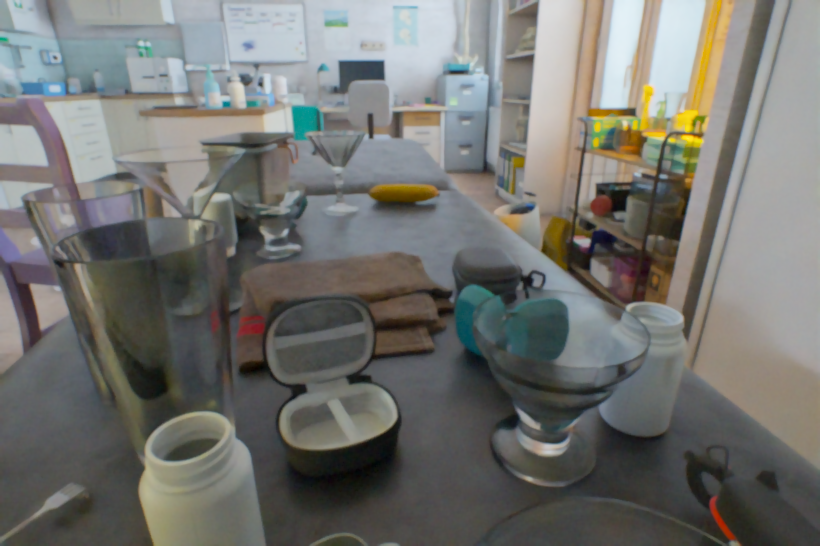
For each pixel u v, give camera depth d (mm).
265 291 481
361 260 583
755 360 1306
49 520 274
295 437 326
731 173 1394
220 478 207
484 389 389
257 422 353
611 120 2144
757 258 1284
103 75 5430
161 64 4985
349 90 4716
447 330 485
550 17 3266
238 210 899
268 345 332
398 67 5706
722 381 1431
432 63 5726
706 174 1421
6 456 323
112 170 5200
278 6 5338
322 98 5756
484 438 335
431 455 320
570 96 3478
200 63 5410
